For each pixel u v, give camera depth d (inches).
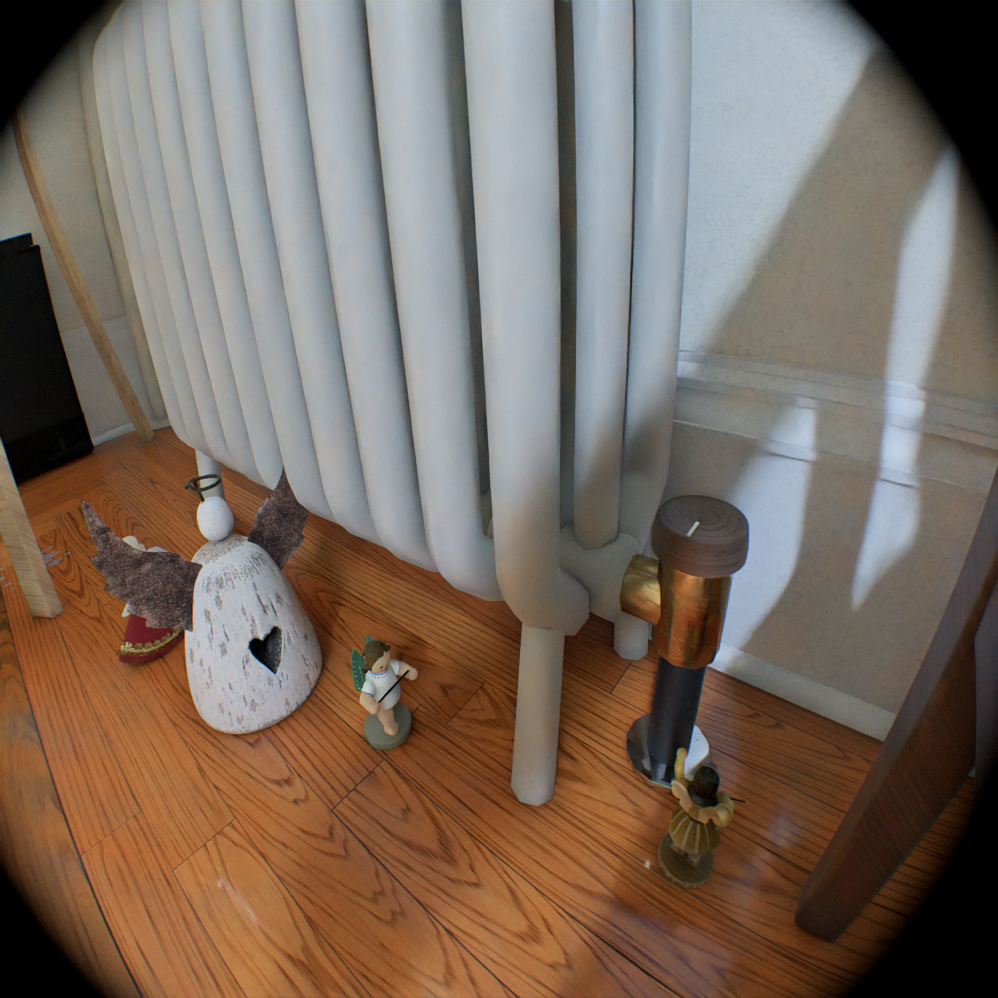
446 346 10.81
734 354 15.45
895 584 13.72
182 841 14.21
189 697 19.22
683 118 12.06
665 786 14.57
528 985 10.84
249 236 14.09
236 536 17.74
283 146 11.79
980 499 11.33
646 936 11.45
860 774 14.09
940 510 12.30
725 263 14.68
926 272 11.29
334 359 14.18
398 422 13.30
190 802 15.35
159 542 29.90
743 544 11.55
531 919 12.10
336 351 14.13
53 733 17.69
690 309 15.88
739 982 10.22
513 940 11.72
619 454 13.19
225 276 15.97
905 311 11.96
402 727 17.18
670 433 15.67
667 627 13.10
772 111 12.36
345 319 12.16
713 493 16.77
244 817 14.90
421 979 11.10
